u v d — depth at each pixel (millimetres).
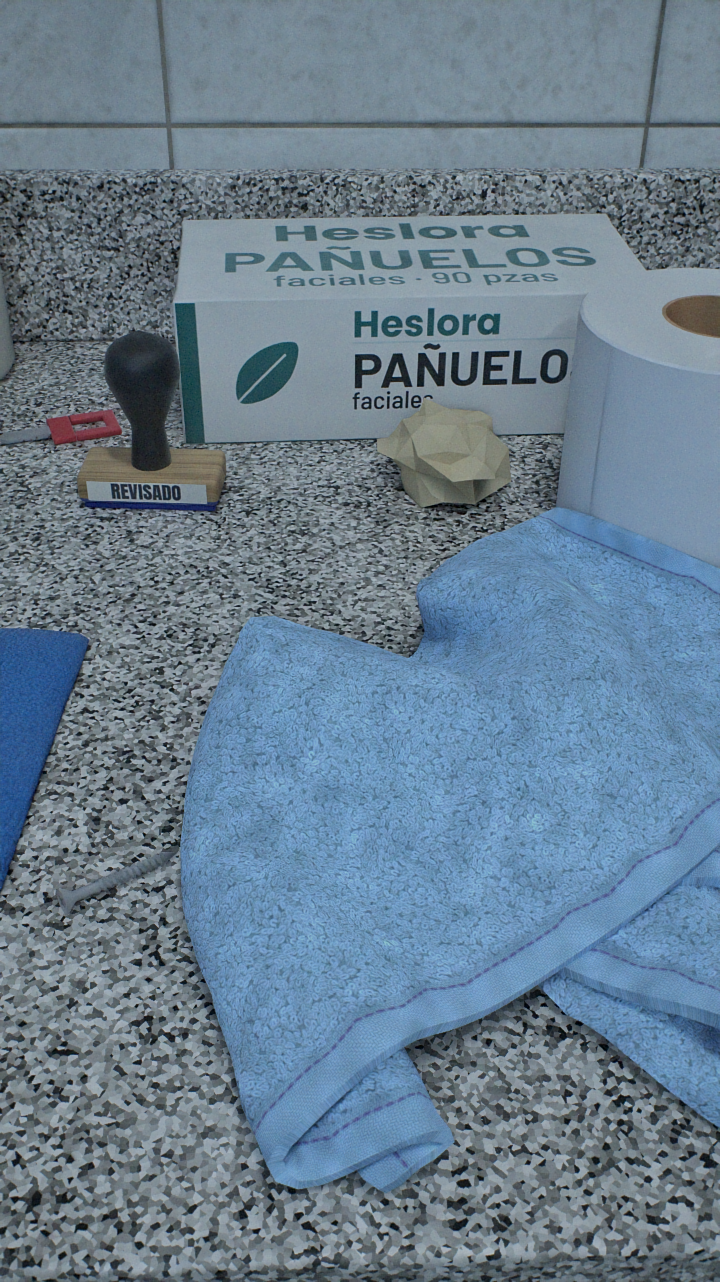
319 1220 290
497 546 477
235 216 659
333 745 354
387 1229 289
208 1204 293
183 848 353
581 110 655
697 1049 313
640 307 492
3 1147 305
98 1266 282
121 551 523
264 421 595
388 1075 299
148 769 415
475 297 567
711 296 502
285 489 566
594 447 488
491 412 602
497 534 498
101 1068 323
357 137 658
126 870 372
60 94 639
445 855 345
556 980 335
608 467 488
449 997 319
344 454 594
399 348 578
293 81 640
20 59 629
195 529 538
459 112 653
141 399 518
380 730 356
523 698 360
